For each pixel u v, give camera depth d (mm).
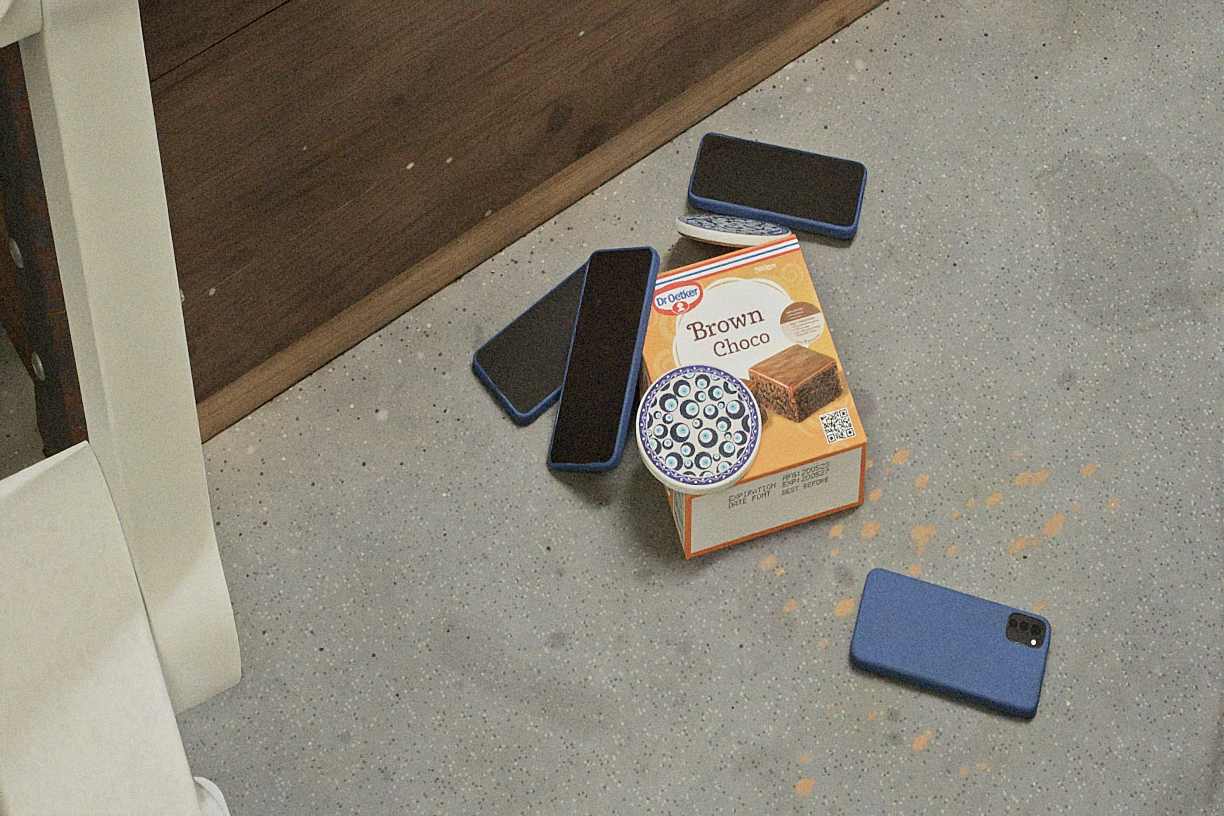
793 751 2148
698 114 2483
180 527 1640
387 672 2192
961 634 2186
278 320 2288
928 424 2310
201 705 2179
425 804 2129
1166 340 2351
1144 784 2127
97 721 1628
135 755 1631
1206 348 2346
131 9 1414
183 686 1680
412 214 2321
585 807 2125
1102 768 2135
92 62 1423
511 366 2337
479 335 2368
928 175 2453
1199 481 2274
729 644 2200
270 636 2212
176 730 1641
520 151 2362
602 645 2202
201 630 1666
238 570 2246
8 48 1976
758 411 2230
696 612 2216
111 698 1631
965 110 2492
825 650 2195
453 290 2394
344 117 2216
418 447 2307
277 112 2169
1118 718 2158
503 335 2355
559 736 2159
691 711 2168
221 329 2253
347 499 2280
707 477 2197
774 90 2509
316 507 2277
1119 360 2341
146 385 1564
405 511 2273
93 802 1622
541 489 2282
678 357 2271
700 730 2159
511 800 2130
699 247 2414
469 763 2147
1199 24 2542
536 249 2416
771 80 2515
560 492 2280
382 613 2221
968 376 2335
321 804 2131
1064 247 2407
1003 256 2403
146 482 1606
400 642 2207
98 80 1431
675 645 2200
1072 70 2515
